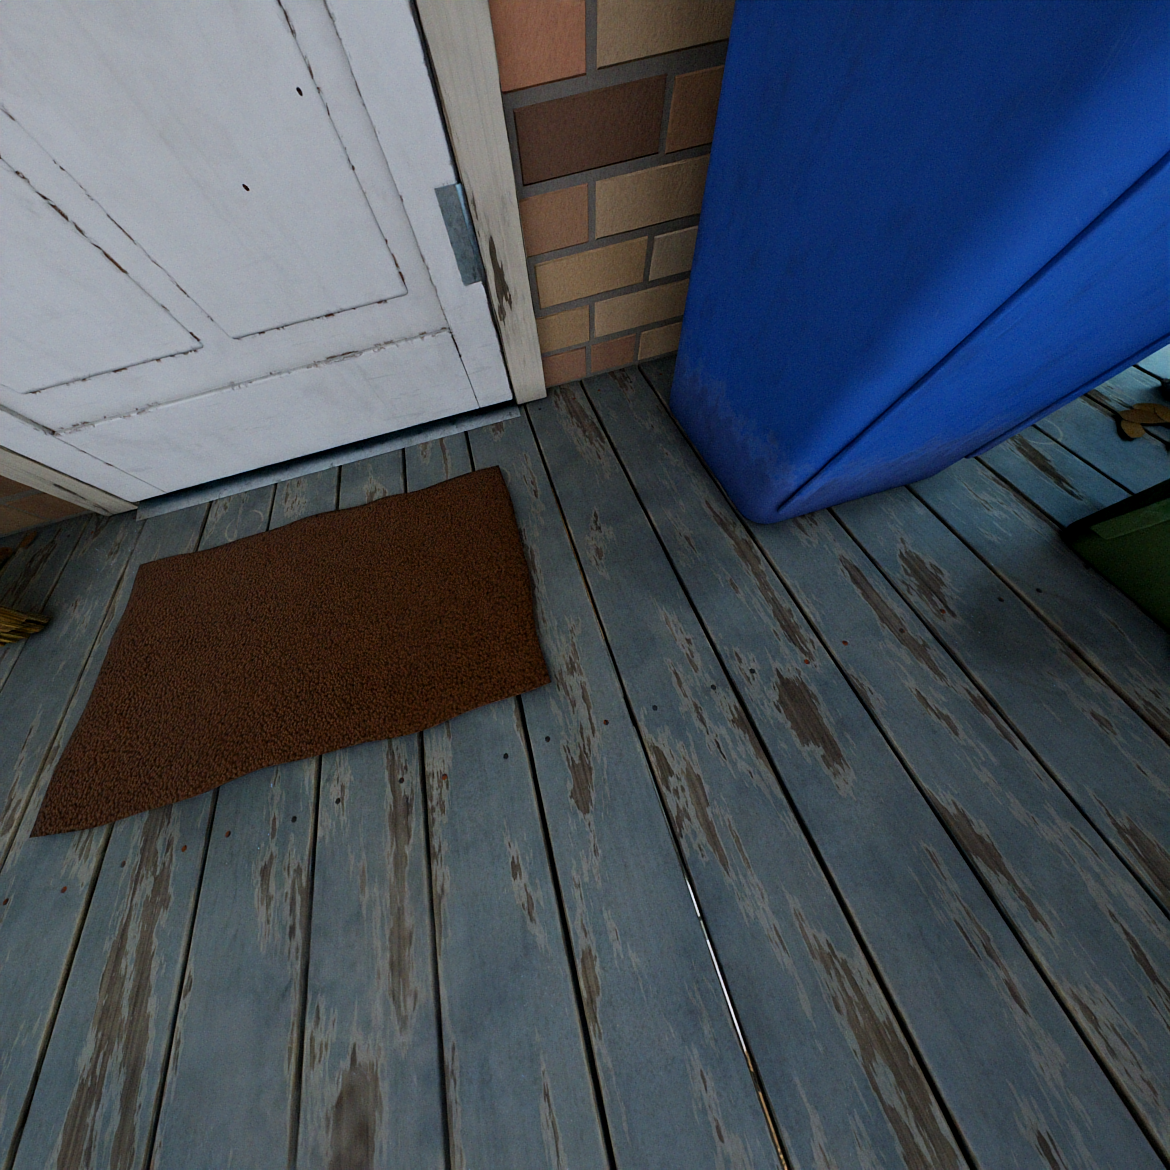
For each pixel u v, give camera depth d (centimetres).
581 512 49.7
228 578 49.9
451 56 28.9
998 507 43.2
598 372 65.2
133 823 36.4
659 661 38.7
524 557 45.9
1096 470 44.6
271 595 47.7
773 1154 22.7
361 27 26.7
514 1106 24.8
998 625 36.8
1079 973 24.9
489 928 29.5
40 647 48.4
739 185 29.7
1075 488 43.4
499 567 45.5
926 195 18.2
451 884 31.2
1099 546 37.2
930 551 41.5
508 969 28.2
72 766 38.9
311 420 54.4
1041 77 13.7
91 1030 29.1
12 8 22.9
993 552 40.6
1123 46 12.0
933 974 25.7
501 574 45.0
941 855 28.7
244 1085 26.7
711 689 36.8
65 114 26.8
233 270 37.2
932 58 16.4
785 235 27.0
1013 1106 22.5
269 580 49.0
